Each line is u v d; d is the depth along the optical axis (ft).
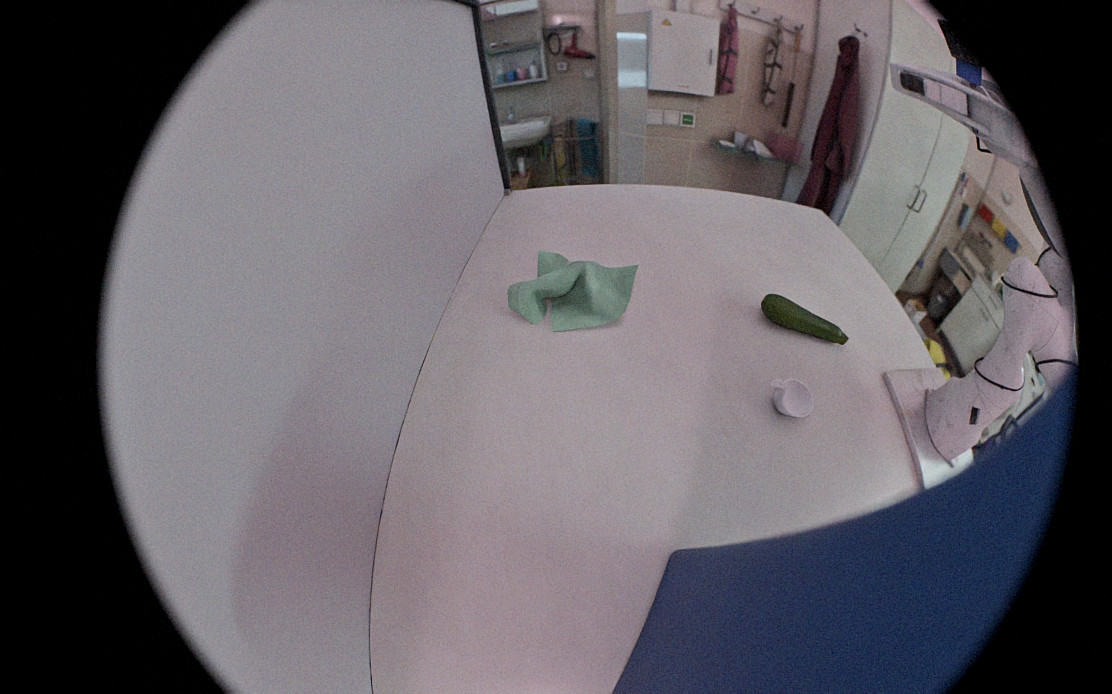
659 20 2.109
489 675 0.638
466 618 0.784
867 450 1.039
